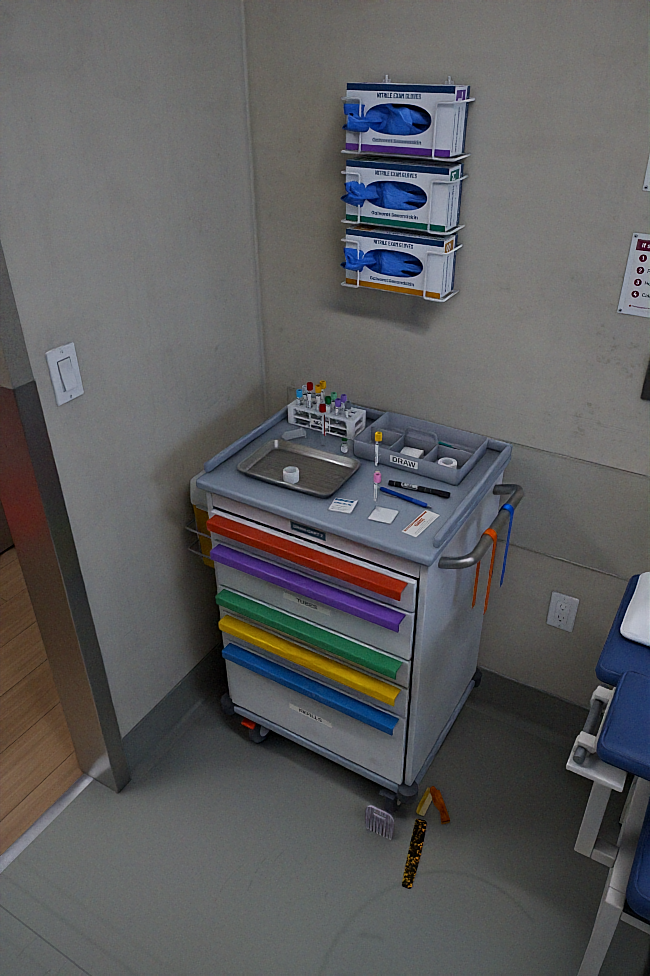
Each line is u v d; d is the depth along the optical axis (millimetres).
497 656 2158
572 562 1869
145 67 1457
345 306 1867
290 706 1896
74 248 1426
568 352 1624
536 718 2189
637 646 1379
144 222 1564
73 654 1766
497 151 1505
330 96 1633
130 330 1614
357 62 1568
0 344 1331
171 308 1708
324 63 1605
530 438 1771
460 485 1628
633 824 1461
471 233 1612
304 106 1675
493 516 1805
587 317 1568
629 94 1342
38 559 1634
